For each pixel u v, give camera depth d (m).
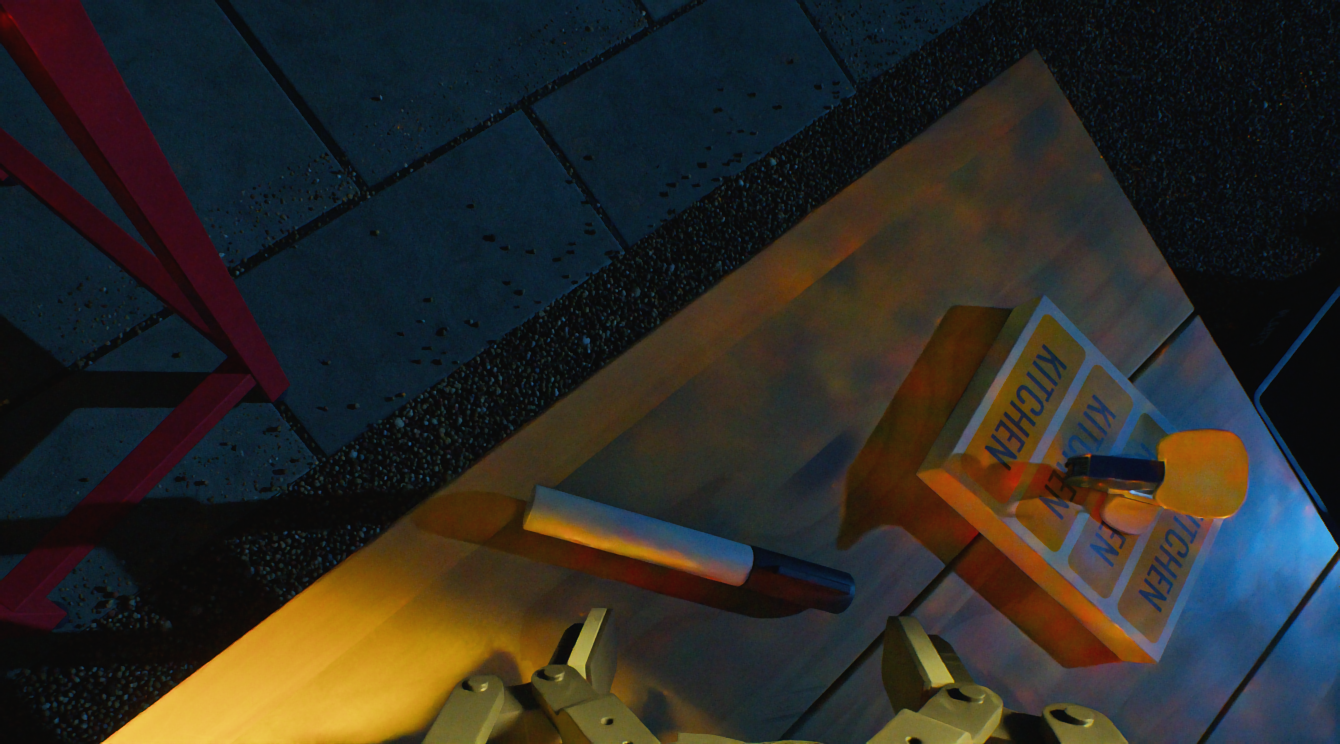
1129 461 0.273
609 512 0.233
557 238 1.055
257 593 0.909
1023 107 0.322
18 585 0.713
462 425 1.002
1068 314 0.321
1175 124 1.475
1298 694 0.350
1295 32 1.623
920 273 0.298
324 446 0.939
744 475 0.267
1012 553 0.296
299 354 0.937
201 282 0.580
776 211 1.172
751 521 0.267
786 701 0.266
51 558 0.723
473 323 1.009
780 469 0.272
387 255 0.979
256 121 0.941
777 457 0.272
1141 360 0.333
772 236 1.174
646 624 0.252
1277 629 0.348
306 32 0.967
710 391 0.265
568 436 0.248
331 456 0.946
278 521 0.919
